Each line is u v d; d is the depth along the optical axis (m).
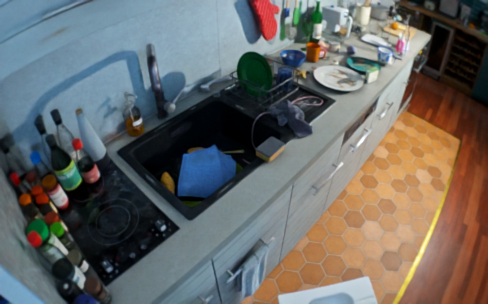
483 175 2.202
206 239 0.859
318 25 1.782
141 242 0.841
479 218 1.865
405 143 2.529
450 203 2.003
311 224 1.705
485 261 1.581
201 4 1.207
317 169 1.280
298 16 1.791
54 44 0.491
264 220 1.081
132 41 1.053
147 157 1.215
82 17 0.511
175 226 0.886
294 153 1.124
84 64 0.943
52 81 0.872
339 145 1.379
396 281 1.592
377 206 2.027
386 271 1.650
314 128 1.233
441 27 3.063
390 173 2.261
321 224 1.937
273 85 1.495
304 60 1.704
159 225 0.856
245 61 1.326
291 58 1.658
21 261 0.448
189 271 0.785
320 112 1.307
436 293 1.487
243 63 1.337
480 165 2.299
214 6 1.267
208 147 1.426
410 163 2.339
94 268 0.765
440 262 1.645
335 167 1.508
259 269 1.203
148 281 0.754
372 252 1.759
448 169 2.275
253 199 0.968
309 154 1.119
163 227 0.862
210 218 0.914
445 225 1.858
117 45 1.011
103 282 0.735
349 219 1.957
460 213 1.923
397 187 2.151
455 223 1.861
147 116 1.293
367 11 2.199
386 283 1.590
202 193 1.161
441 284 1.526
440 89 3.315
